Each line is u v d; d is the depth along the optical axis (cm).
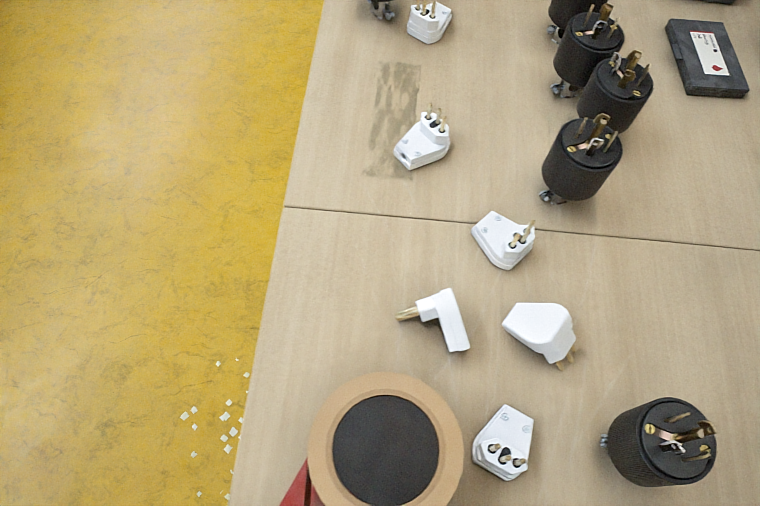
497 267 49.4
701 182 54.3
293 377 44.5
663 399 36.0
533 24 63.5
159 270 145.2
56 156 160.6
